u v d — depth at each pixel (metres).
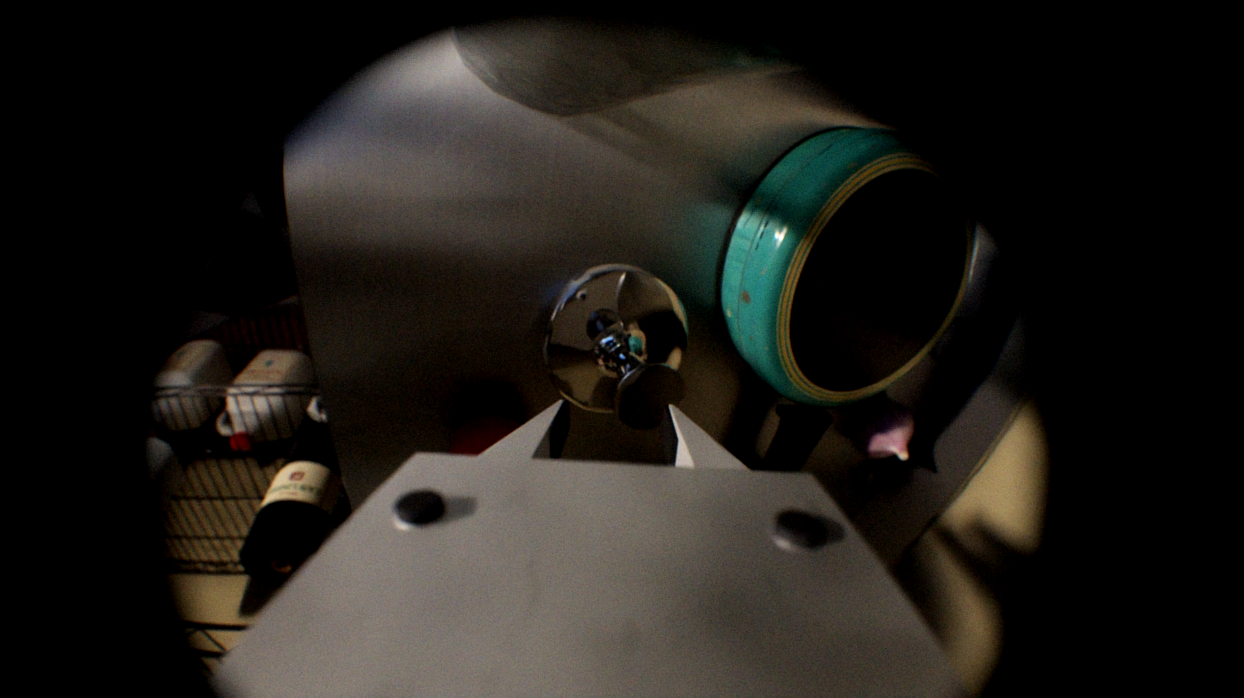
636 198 0.224
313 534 0.489
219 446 1.049
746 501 0.053
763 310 0.230
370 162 0.182
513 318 0.253
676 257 0.251
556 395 0.296
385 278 0.220
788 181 0.204
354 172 0.182
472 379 0.273
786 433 0.323
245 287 0.336
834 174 0.186
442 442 0.299
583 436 0.326
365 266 0.213
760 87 0.196
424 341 0.248
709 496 0.054
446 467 0.059
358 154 0.178
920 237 0.216
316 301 0.217
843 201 0.194
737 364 0.316
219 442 1.061
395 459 0.298
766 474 0.060
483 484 0.055
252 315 0.947
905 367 0.284
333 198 0.187
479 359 0.265
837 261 0.216
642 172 0.215
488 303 0.243
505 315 0.250
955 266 0.235
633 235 0.237
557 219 0.222
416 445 0.295
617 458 0.350
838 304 0.235
